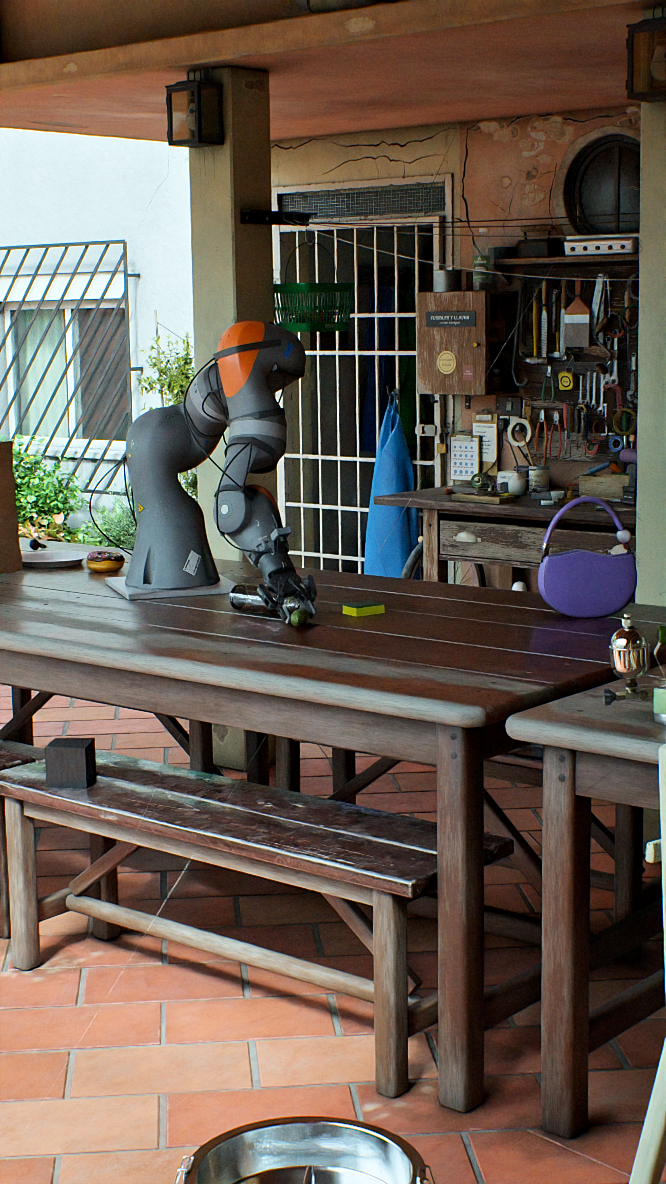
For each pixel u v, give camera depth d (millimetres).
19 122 6834
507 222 7030
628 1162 3064
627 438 6702
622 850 3970
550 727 2996
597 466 6796
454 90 6062
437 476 7372
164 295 9431
